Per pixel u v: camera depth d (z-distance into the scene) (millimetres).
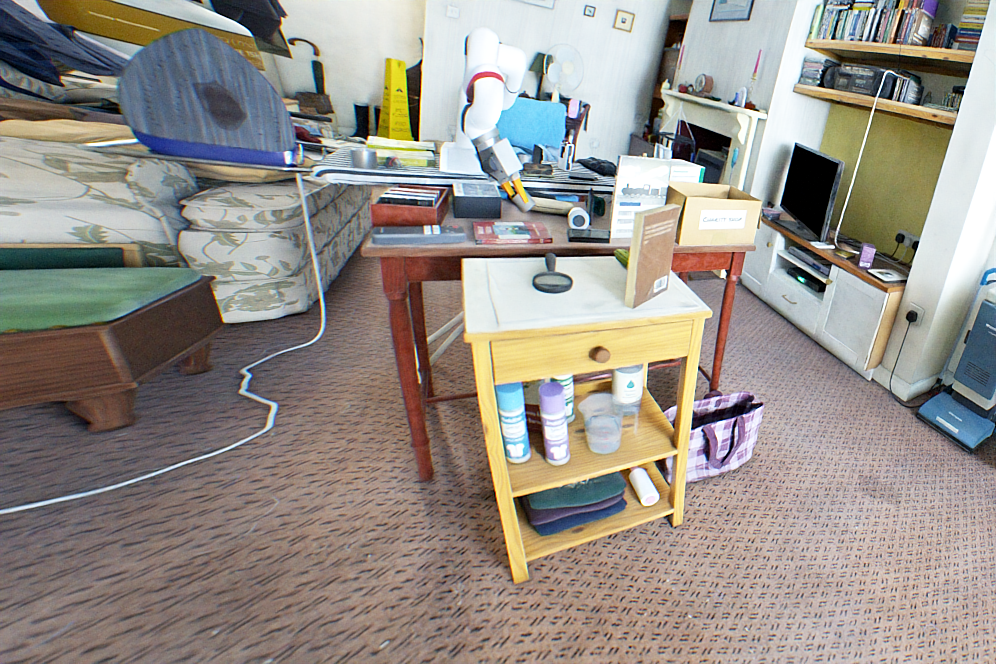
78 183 930
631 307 806
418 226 766
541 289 744
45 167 916
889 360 2137
